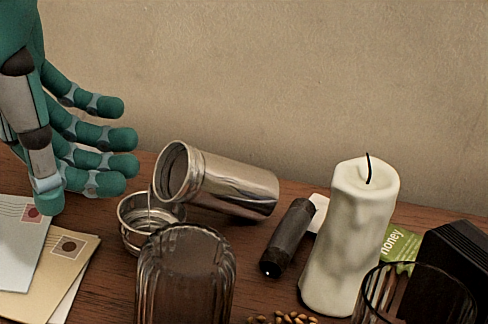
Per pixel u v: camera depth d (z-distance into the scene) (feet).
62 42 2.492
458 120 2.301
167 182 2.228
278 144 2.501
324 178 2.531
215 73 2.412
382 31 2.205
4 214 2.262
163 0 2.319
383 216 1.872
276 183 2.251
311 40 2.272
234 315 2.047
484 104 2.254
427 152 2.385
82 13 2.414
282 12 2.246
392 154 2.418
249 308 2.068
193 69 2.424
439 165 2.400
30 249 2.159
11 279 2.071
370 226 1.887
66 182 1.883
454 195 2.448
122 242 2.237
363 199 1.827
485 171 2.374
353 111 2.367
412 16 2.161
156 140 2.616
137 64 2.466
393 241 2.225
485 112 2.267
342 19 2.213
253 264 2.192
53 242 2.197
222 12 2.292
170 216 2.256
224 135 2.534
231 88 2.428
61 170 1.882
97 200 2.371
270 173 2.266
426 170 2.421
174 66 2.436
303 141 2.471
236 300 2.087
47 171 1.777
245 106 2.452
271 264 2.173
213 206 2.187
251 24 2.290
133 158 1.930
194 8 2.308
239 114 2.474
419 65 2.234
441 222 2.357
